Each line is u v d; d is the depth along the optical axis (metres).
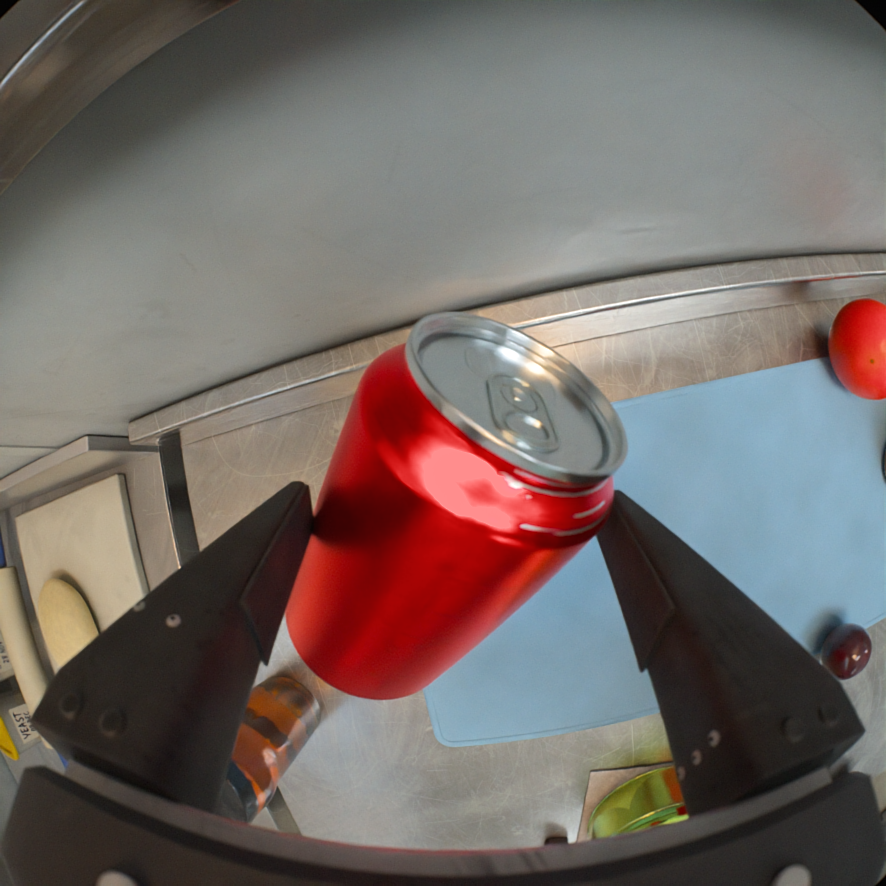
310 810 0.366
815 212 0.167
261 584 0.082
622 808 0.275
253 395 0.300
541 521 0.084
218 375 0.292
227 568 0.080
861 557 0.268
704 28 0.064
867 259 0.210
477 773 0.334
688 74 0.085
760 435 0.294
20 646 0.429
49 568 0.453
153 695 0.050
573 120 0.112
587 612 0.319
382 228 0.165
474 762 0.335
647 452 0.313
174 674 0.055
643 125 0.114
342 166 0.121
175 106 0.074
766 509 0.292
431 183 0.141
